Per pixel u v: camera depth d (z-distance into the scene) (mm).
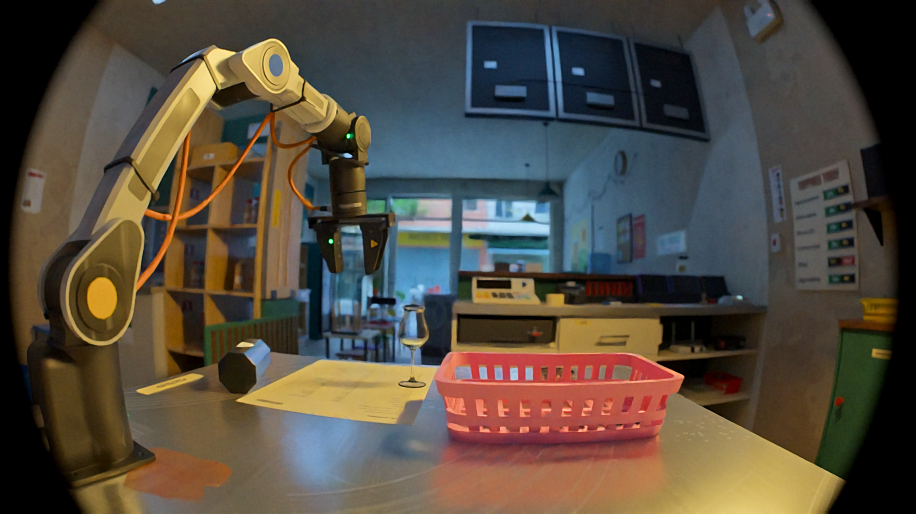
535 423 338
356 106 4064
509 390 331
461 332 1748
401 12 2408
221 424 317
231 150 2096
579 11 2260
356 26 2555
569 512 213
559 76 2260
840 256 1073
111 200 201
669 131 2220
